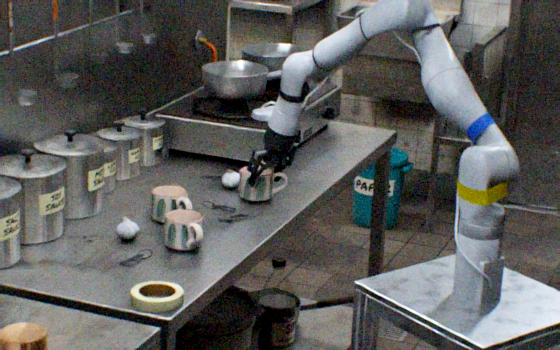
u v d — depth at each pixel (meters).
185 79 3.798
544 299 2.647
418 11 2.720
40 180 2.745
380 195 3.798
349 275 4.749
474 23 5.356
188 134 3.390
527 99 5.429
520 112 5.457
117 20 3.146
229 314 3.313
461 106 2.608
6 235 2.628
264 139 3.042
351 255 4.942
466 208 2.567
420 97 5.223
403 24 2.714
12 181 2.689
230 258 2.754
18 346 2.099
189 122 3.378
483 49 4.925
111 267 2.679
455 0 5.330
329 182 3.279
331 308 3.972
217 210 3.042
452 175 5.585
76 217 2.943
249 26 5.750
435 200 5.608
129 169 3.225
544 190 5.516
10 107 2.938
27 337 2.116
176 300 2.482
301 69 2.915
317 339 3.756
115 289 2.570
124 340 2.349
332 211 5.417
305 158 3.469
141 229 2.900
